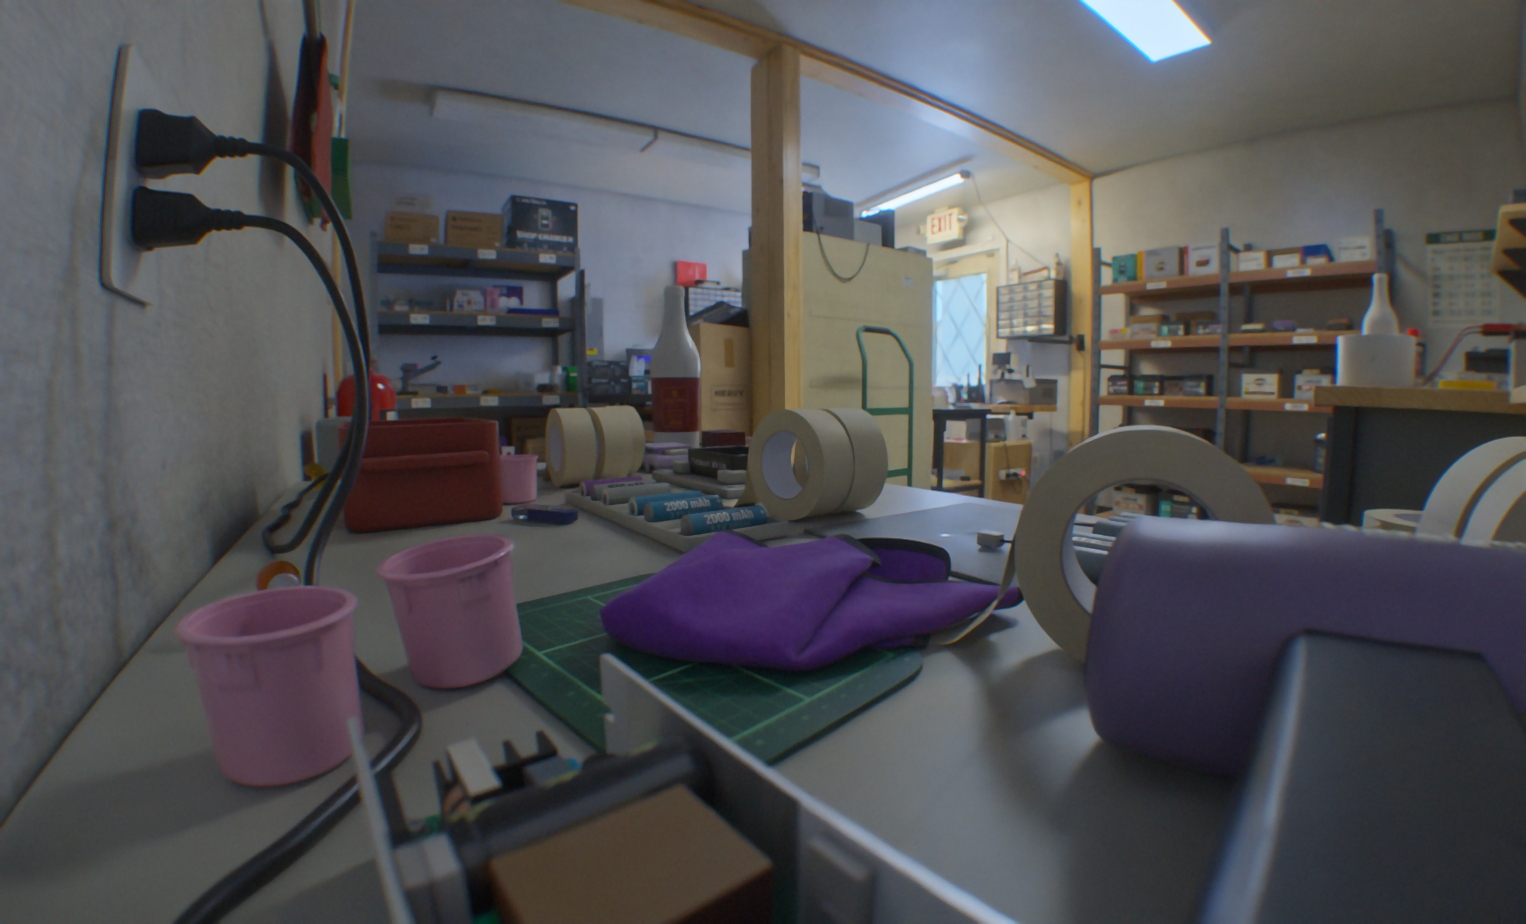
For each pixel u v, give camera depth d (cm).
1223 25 205.3
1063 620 22.1
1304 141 283.5
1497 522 15.8
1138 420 387.9
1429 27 168.0
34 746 13.5
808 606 23.7
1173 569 13.9
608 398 354.6
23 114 13.4
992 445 349.2
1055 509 21.9
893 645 23.8
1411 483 96.4
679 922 7.6
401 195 324.9
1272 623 12.1
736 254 514.3
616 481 61.0
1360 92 230.9
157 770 13.9
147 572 25.6
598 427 71.1
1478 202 215.8
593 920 7.5
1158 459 19.8
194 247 35.2
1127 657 13.8
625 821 9.6
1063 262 423.7
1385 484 100.5
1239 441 331.1
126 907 9.1
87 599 18.9
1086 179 395.6
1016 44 242.6
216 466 40.6
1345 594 11.5
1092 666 14.9
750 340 280.3
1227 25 204.7
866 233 306.1
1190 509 329.7
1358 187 264.2
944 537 43.2
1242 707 12.1
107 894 9.3
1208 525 14.9
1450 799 5.5
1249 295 318.8
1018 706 19.6
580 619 27.5
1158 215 362.6
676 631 22.2
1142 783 14.9
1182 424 363.4
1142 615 13.7
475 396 354.1
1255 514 18.2
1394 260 254.9
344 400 136.0
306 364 102.1
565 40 241.6
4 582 13.4
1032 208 439.8
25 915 7.9
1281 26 196.8
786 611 23.1
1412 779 6.1
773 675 21.9
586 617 27.7
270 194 63.4
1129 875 11.6
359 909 10.6
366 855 12.2
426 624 19.9
